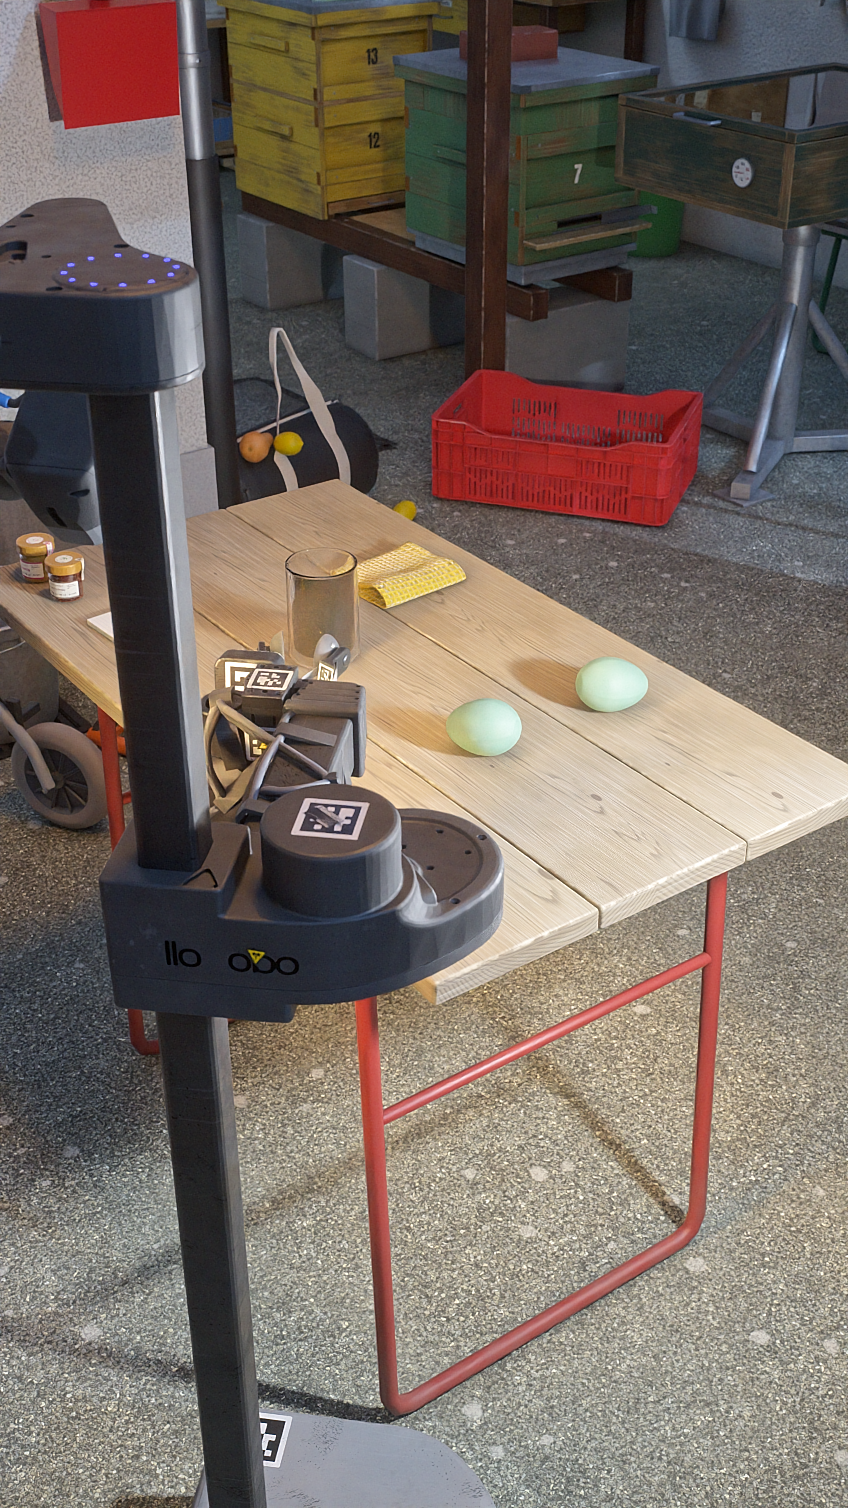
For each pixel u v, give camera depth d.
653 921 2.726
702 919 2.731
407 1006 2.546
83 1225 2.176
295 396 4.891
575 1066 2.430
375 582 2.039
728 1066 2.430
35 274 0.842
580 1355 1.999
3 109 3.012
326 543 2.197
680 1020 2.517
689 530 4.064
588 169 4.512
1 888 2.811
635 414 4.757
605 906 1.516
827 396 4.877
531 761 1.728
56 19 2.905
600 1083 2.400
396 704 1.831
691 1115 2.344
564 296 4.770
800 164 3.699
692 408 4.175
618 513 4.095
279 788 1.136
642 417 4.346
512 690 1.859
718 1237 2.155
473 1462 1.877
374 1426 1.730
